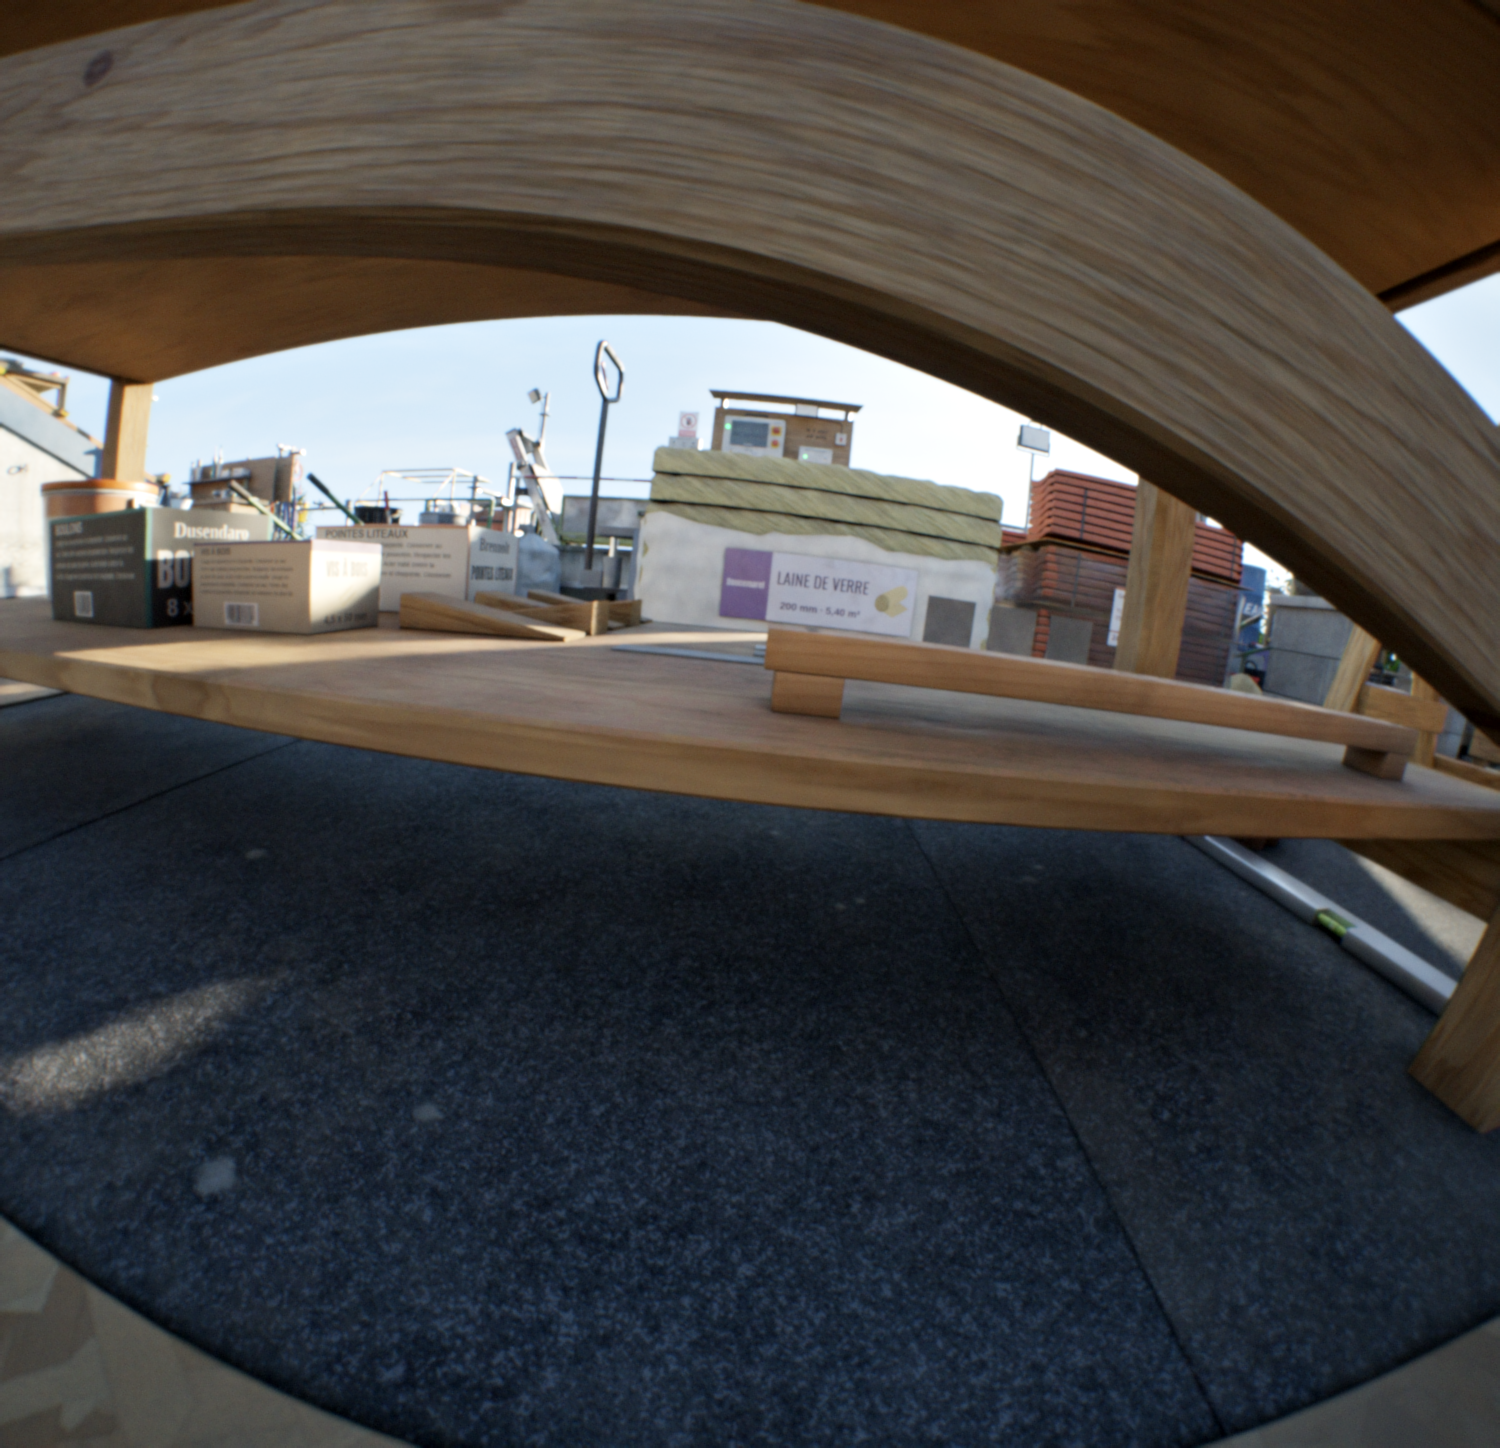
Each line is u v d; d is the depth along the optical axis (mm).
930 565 1755
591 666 316
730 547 1767
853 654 237
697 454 1724
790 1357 137
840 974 400
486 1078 261
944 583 1769
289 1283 121
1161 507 663
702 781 192
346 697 192
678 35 63
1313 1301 117
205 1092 187
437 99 66
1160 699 236
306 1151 182
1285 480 78
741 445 3511
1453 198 156
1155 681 235
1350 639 700
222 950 292
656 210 73
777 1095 281
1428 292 236
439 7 60
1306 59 131
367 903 395
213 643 275
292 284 493
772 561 1767
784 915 477
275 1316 107
